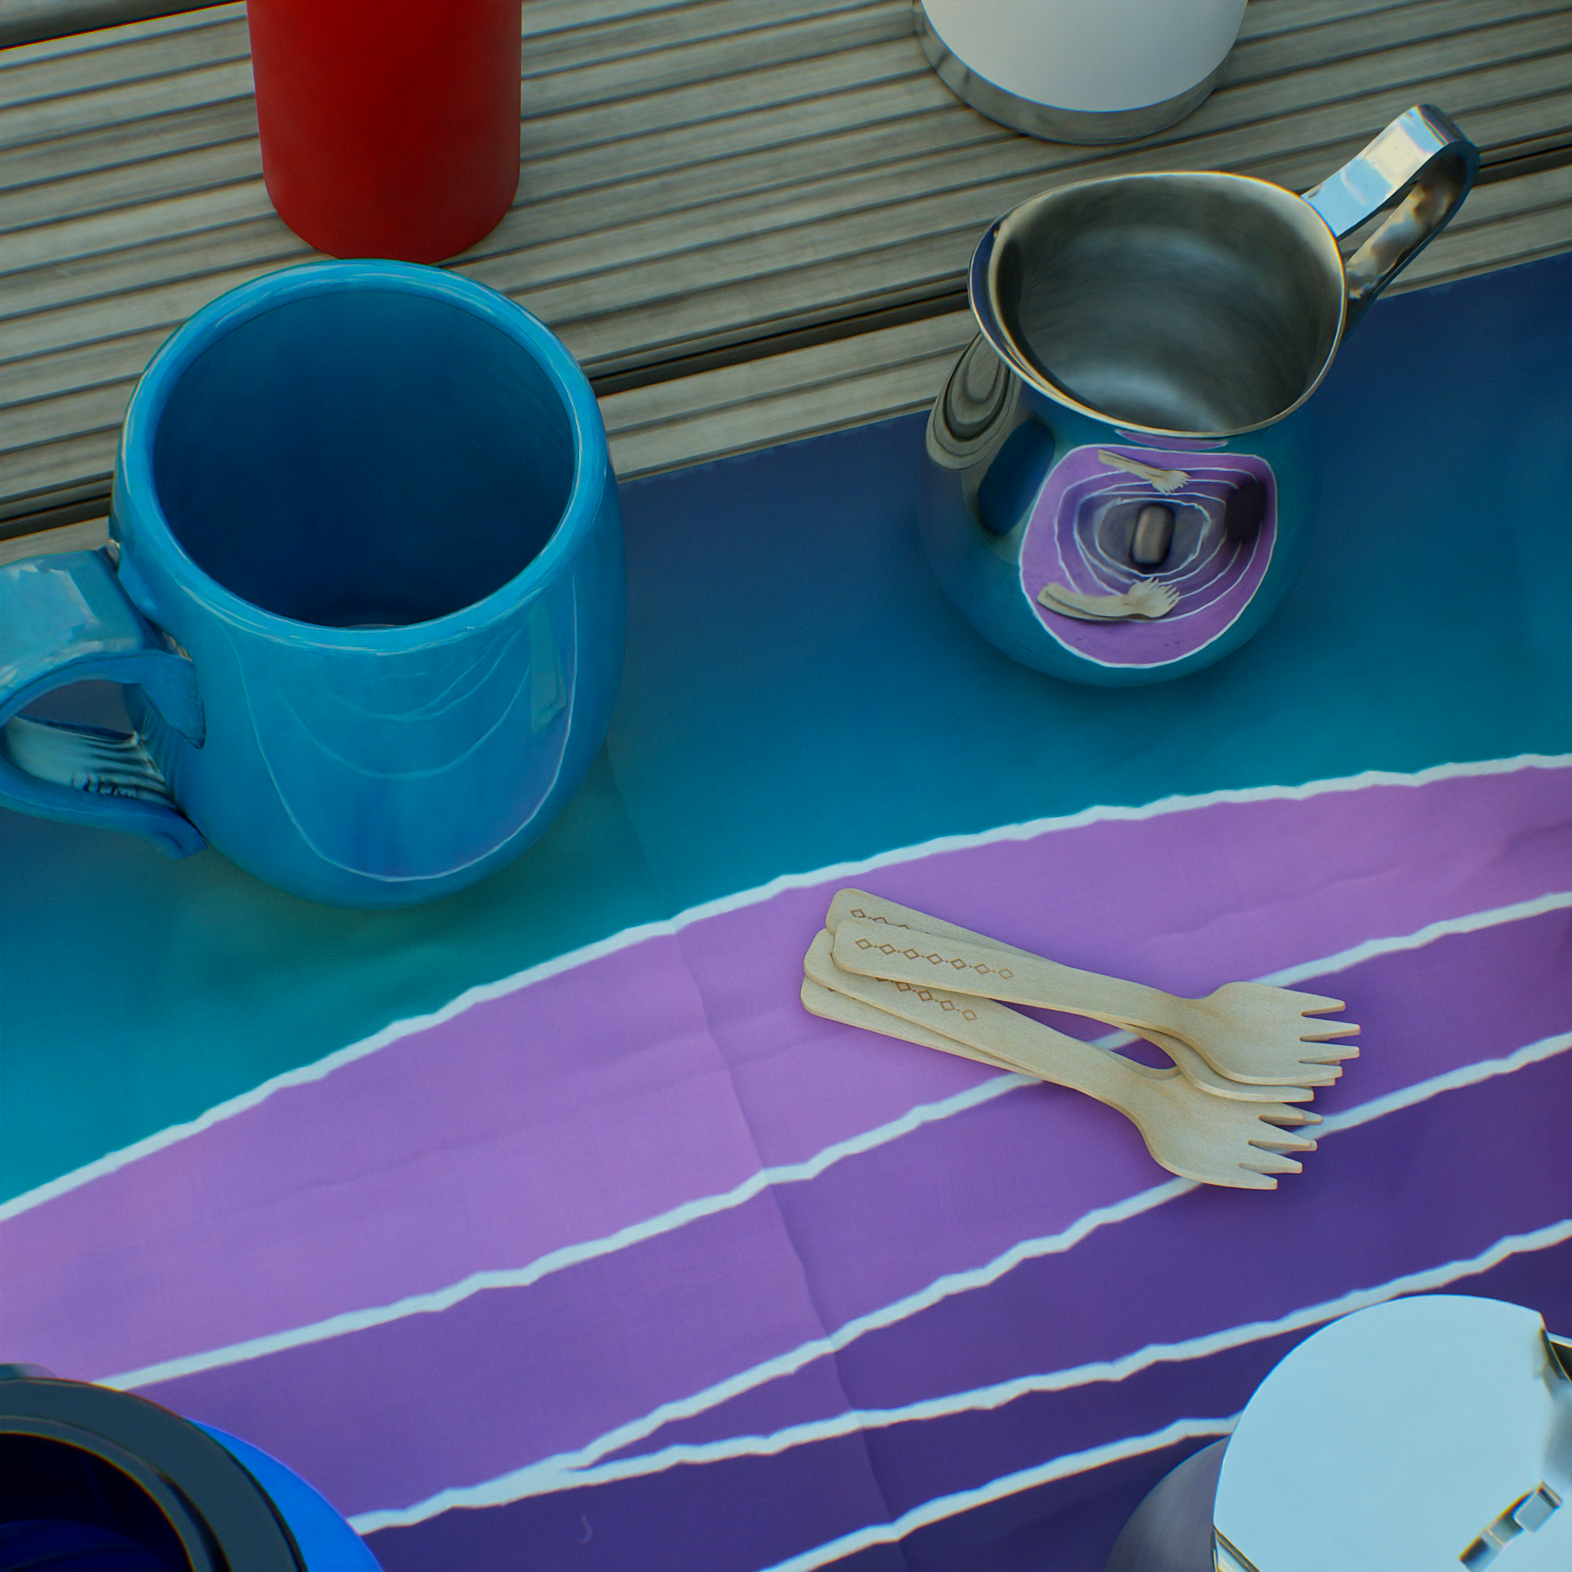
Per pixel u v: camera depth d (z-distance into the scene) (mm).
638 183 684
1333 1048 585
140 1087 575
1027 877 609
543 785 548
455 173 643
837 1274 569
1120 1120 588
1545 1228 585
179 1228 562
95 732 554
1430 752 630
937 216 687
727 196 685
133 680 509
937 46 696
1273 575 592
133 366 650
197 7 709
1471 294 686
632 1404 554
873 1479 551
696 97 697
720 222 681
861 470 651
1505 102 716
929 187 691
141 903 591
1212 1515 455
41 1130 569
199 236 668
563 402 524
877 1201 576
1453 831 622
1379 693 636
